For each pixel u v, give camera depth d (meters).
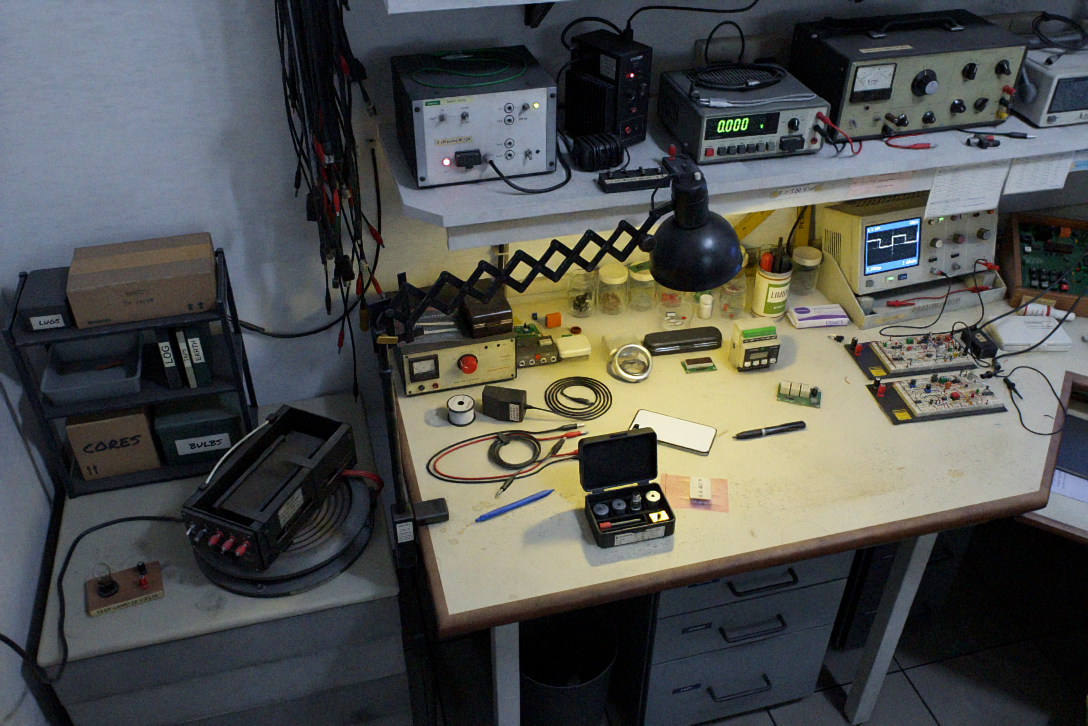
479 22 1.632
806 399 1.713
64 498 1.857
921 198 1.940
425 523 1.460
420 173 1.445
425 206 1.425
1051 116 1.654
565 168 1.532
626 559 1.413
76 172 1.601
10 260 1.659
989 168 1.654
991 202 1.701
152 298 1.548
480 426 1.652
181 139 1.615
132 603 1.519
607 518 1.457
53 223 1.641
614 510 1.467
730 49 1.752
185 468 1.761
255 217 1.731
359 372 1.992
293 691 1.649
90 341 1.714
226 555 1.479
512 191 1.466
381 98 1.664
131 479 1.737
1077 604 2.294
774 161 1.559
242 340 1.808
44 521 1.716
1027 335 1.843
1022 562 2.399
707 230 1.399
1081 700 2.086
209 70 1.562
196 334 1.603
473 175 1.474
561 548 1.430
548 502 1.506
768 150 1.541
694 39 1.754
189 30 1.518
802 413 1.687
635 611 1.830
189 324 1.571
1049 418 1.681
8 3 1.430
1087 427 1.783
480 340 1.684
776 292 1.867
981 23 1.664
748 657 1.880
